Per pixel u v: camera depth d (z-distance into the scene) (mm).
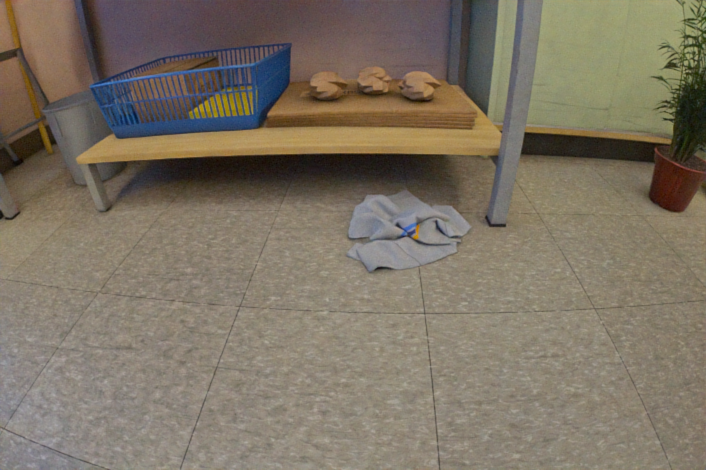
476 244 705
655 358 432
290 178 985
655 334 469
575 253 659
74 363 484
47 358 487
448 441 385
